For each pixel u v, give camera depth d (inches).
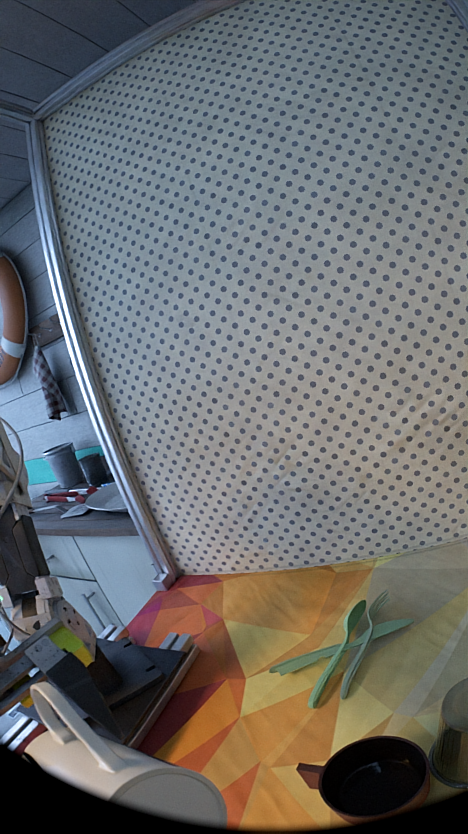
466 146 19.33
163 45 22.61
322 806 8.14
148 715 14.28
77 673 6.99
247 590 25.92
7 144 40.53
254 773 10.50
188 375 26.47
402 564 23.47
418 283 21.70
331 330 23.50
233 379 25.67
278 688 15.85
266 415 25.51
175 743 12.73
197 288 25.23
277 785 9.65
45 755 4.33
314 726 12.77
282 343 24.42
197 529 28.70
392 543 24.84
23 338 56.11
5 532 15.26
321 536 26.08
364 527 25.15
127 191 25.36
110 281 26.89
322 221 22.48
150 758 4.71
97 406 27.67
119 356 27.73
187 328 25.89
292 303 23.82
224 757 11.64
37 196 26.29
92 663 14.61
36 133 25.60
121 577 36.90
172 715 14.79
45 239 26.67
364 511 24.95
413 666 14.73
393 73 19.44
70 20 24.97
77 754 4.41
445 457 22.96
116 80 24.05
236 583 27.18
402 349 22.60
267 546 27.36
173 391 27.00
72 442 55.85
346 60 19.97
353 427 24.18
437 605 18.42
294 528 26.50
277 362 24.71
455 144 19.49
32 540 15.87
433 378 22.40
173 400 27.13
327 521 25.76
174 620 23.90
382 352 22.94
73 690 6.55
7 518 15.57
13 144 41.31
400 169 20.70
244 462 26.54
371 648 17.01
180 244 25.01
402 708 12.37
